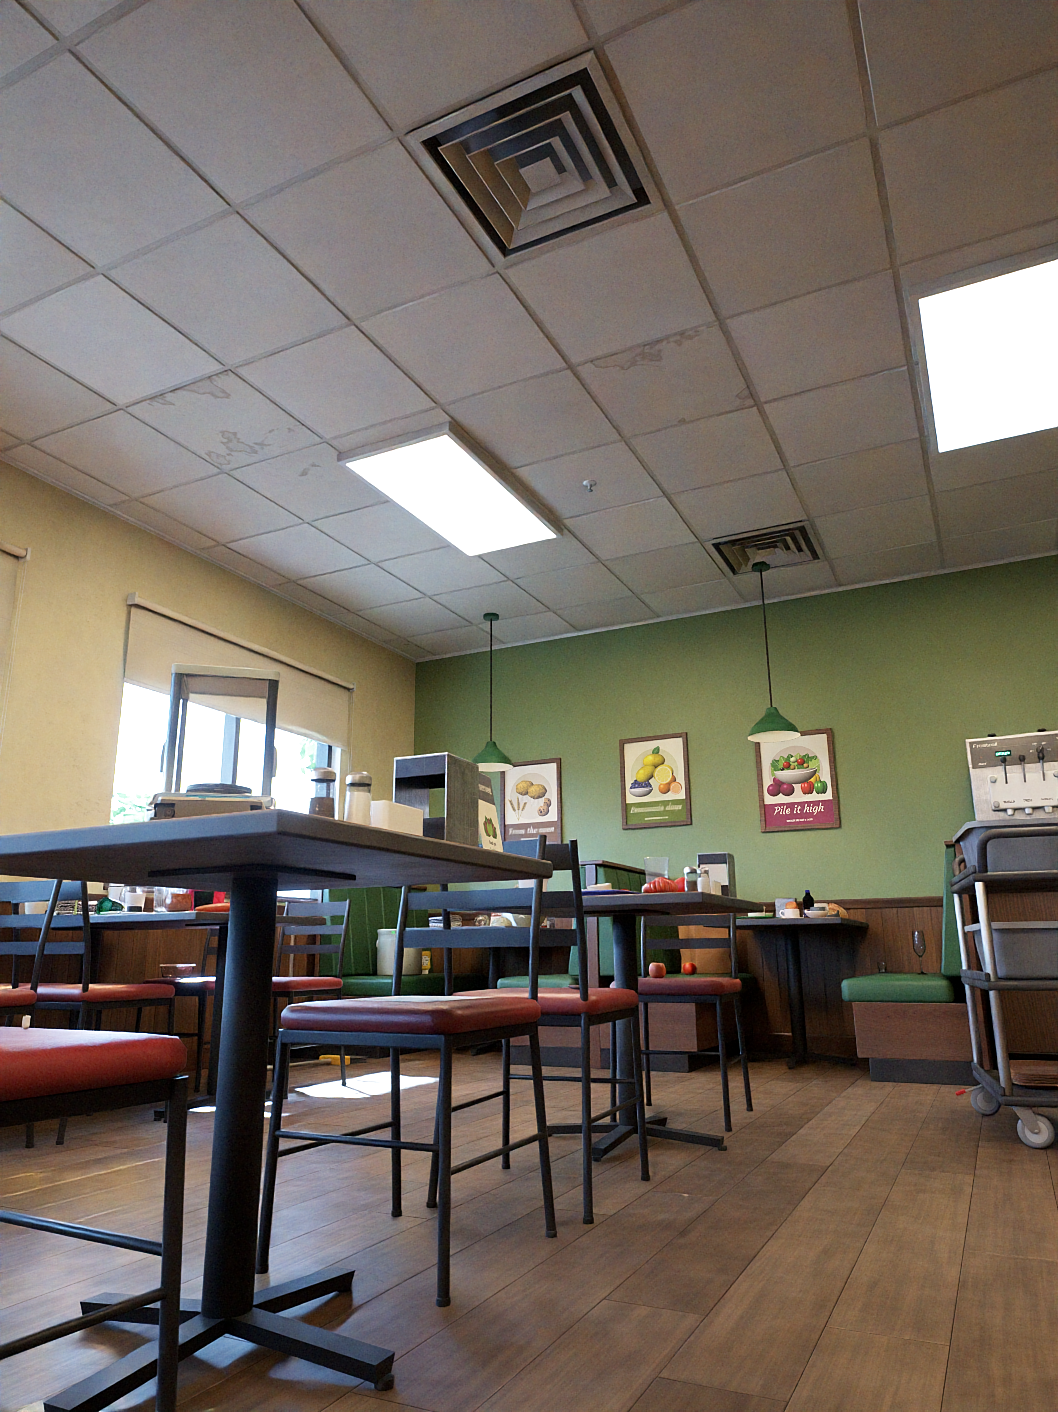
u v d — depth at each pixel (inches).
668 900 104.40
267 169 109.75
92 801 179.63
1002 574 220.36
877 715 225.76
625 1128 113.03
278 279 127.53
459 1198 89.19
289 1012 72.74
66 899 126.11
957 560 221.22
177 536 204.69
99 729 183.04
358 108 102.00
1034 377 147.83
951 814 213.59
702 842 237.81
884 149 107.82
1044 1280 65.45
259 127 104.19
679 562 220.85
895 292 131.63
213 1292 54.58
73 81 98.51
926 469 179.97
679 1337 56.30
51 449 169.40
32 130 104.28
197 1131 125.26
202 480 180.81
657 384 151.81
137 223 117.59
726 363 146.58
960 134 105.94
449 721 280.40
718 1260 70.38
